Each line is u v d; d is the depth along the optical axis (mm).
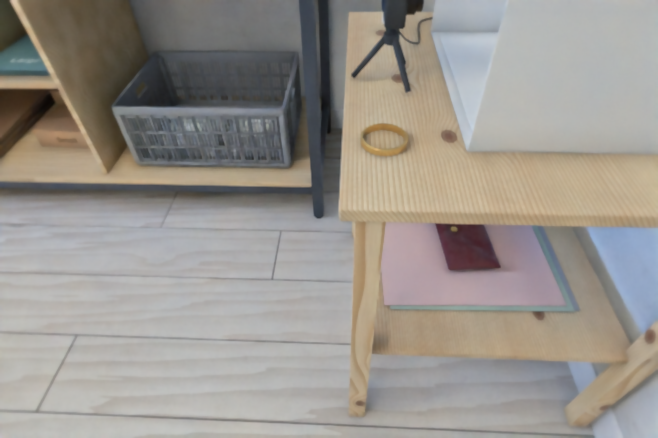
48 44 1150
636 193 509
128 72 1561
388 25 609
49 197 1623
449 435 996
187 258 1395
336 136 1887
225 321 1223
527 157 563
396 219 505
